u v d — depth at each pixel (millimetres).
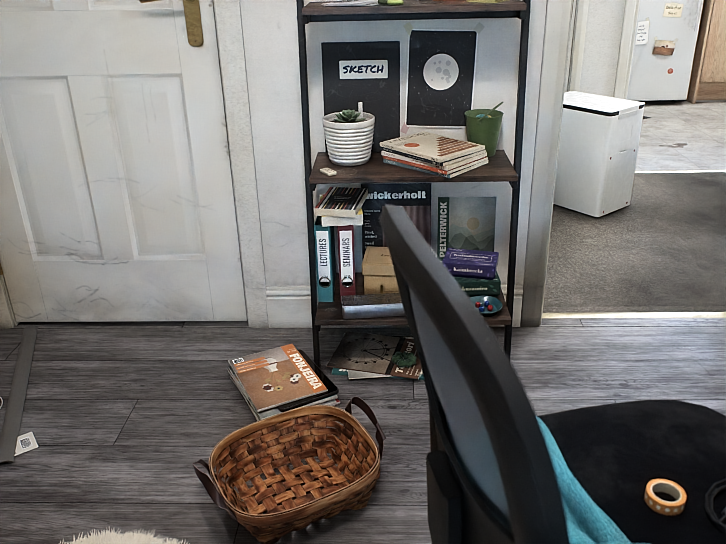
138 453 1700
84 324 2289
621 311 2282
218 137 1995
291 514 1359
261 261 2138
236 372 1923
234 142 1982
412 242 589
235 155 1999
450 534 725
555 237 2853
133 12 1858
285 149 2001
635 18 3225
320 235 1879
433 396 805
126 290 2219
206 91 1941
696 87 4954
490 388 493
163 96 1954
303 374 1907
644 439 952
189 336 2202
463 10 1627
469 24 1838
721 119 4571
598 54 3312
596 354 2052
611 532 763
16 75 1940
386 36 1858
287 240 2122
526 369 1990
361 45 1859
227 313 2242
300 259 2148
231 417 1821
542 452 491
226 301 2224
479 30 1843
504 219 2069
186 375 2003
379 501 1536
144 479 1617
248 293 2191
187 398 1902
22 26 1883
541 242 2078
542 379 1943
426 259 563
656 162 3751
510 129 1953
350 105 1915
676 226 2929
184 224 2118
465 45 1858
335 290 2028
